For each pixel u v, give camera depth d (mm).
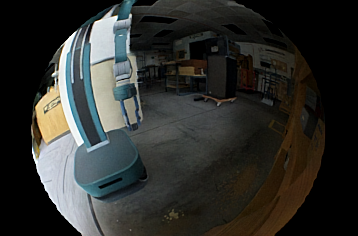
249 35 2122
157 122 1336
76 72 291
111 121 989
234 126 1196
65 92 491
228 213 403
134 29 2276
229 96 1668
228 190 546
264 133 1034
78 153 479
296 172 112
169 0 664
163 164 777
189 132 1126
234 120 1325
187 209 468
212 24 2105
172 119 1388
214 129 1156
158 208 474
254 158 741
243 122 1275
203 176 668
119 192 446
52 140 917
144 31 2730
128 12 185
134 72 902
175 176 682
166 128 1208
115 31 265
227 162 752
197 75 1814
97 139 535
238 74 3317
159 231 336
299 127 274
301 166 116
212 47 2788
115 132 690
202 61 1751
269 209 66
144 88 3602
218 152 856
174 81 4872
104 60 648
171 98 2219
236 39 3182
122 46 313
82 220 222
